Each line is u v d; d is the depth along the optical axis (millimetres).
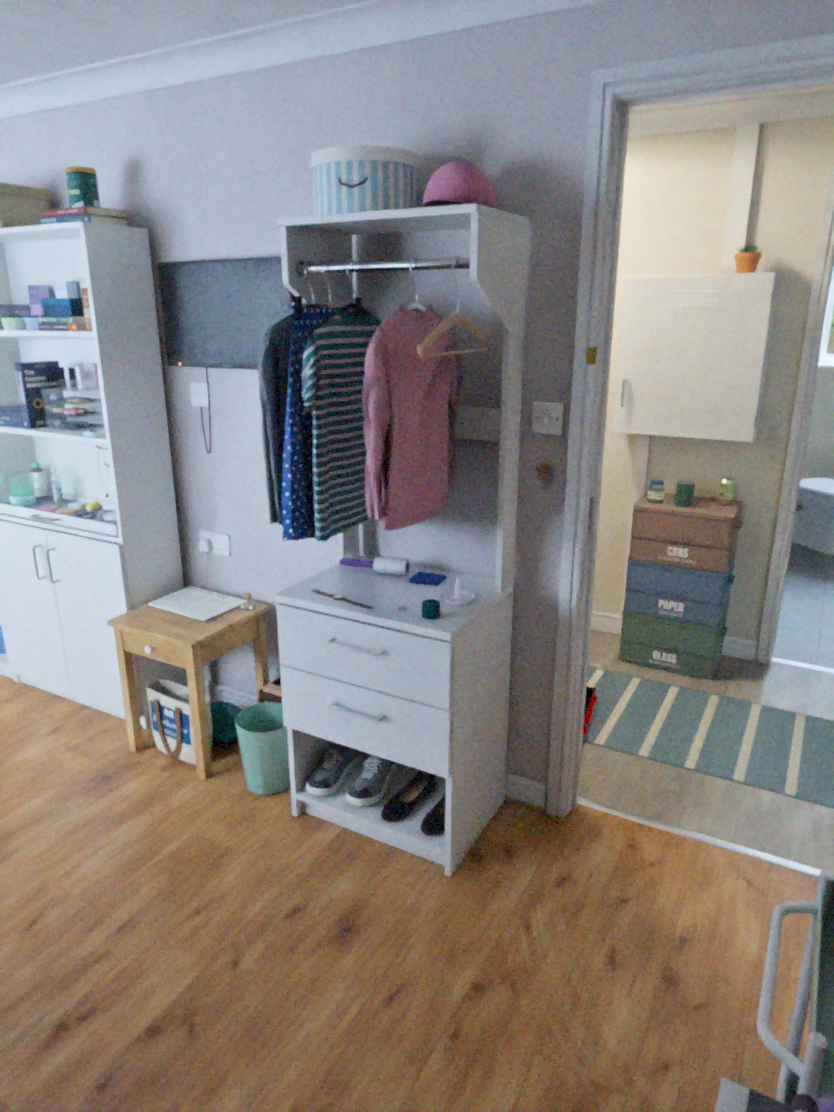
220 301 2418
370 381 1760
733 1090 787
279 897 2070
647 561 3266
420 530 2380
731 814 2404
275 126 2250
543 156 1901
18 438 3106
